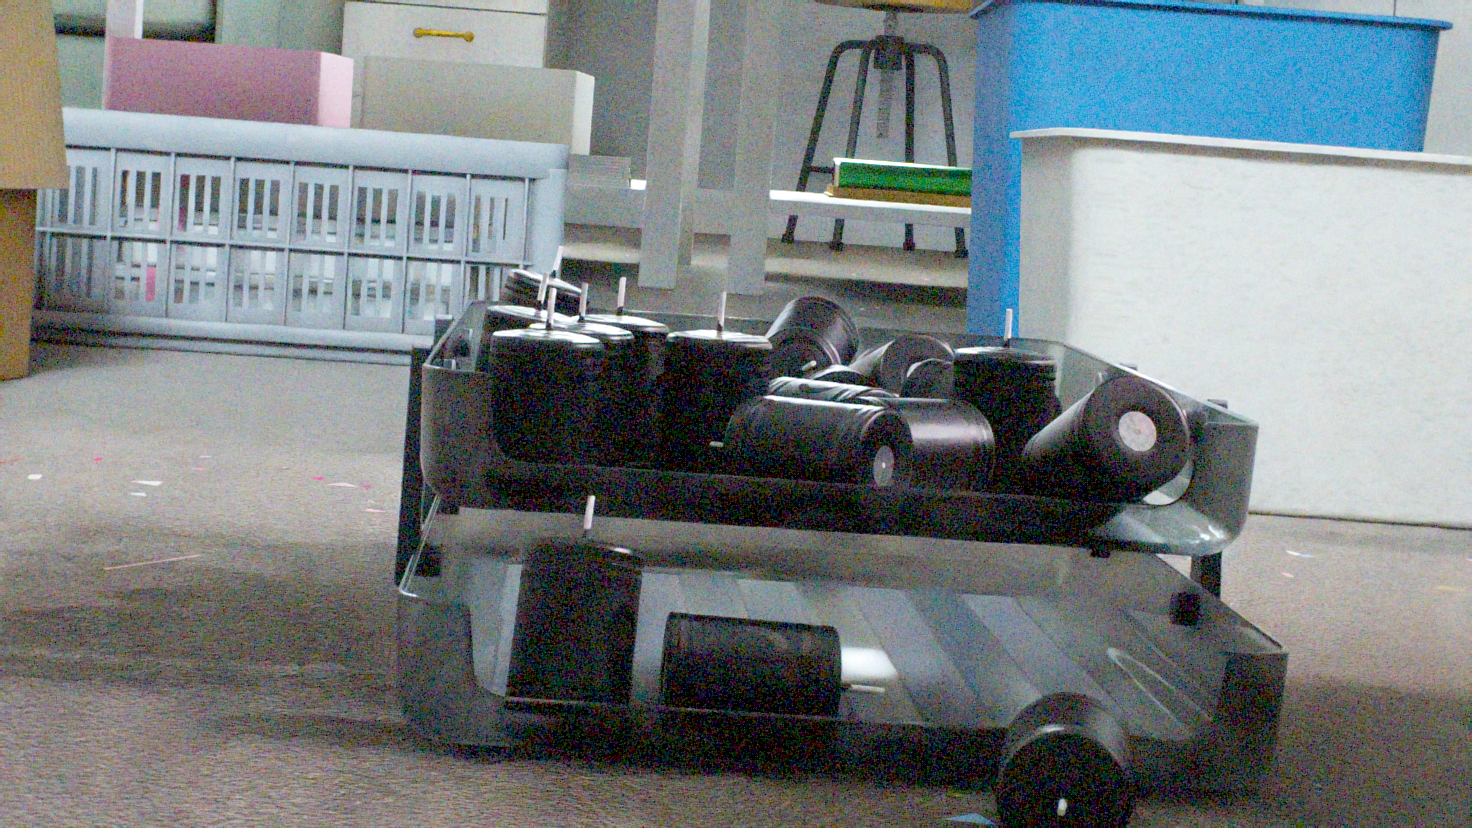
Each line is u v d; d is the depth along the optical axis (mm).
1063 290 1584
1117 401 858
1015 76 2006
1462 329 1536
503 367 872
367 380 1971
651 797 774
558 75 4013
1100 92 1991
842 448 866
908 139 5776
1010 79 2014
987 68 2213
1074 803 727
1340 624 1179
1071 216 1556
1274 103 1990
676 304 3213
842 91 6025
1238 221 1530
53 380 1806
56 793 729
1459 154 5465
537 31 5442
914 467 904
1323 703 993
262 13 5209
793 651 817
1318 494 1551
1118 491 855
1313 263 1532
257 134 2075
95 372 1881
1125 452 853
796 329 1072
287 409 1734
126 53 4013
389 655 953
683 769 812
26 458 1404
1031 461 884
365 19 5444
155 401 1723
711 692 812
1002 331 2031
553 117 4018
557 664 808
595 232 5542
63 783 740
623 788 782
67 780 744
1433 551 1450
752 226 3537
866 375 1073
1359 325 1537
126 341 2087
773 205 3539
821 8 6010
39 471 1359
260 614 1013
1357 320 1536
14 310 1781
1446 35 5445
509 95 4017
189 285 2088
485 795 762
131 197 2078
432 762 797
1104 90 1991
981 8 2188
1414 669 1079
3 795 723
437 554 931
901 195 4017
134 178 2077
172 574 1086
